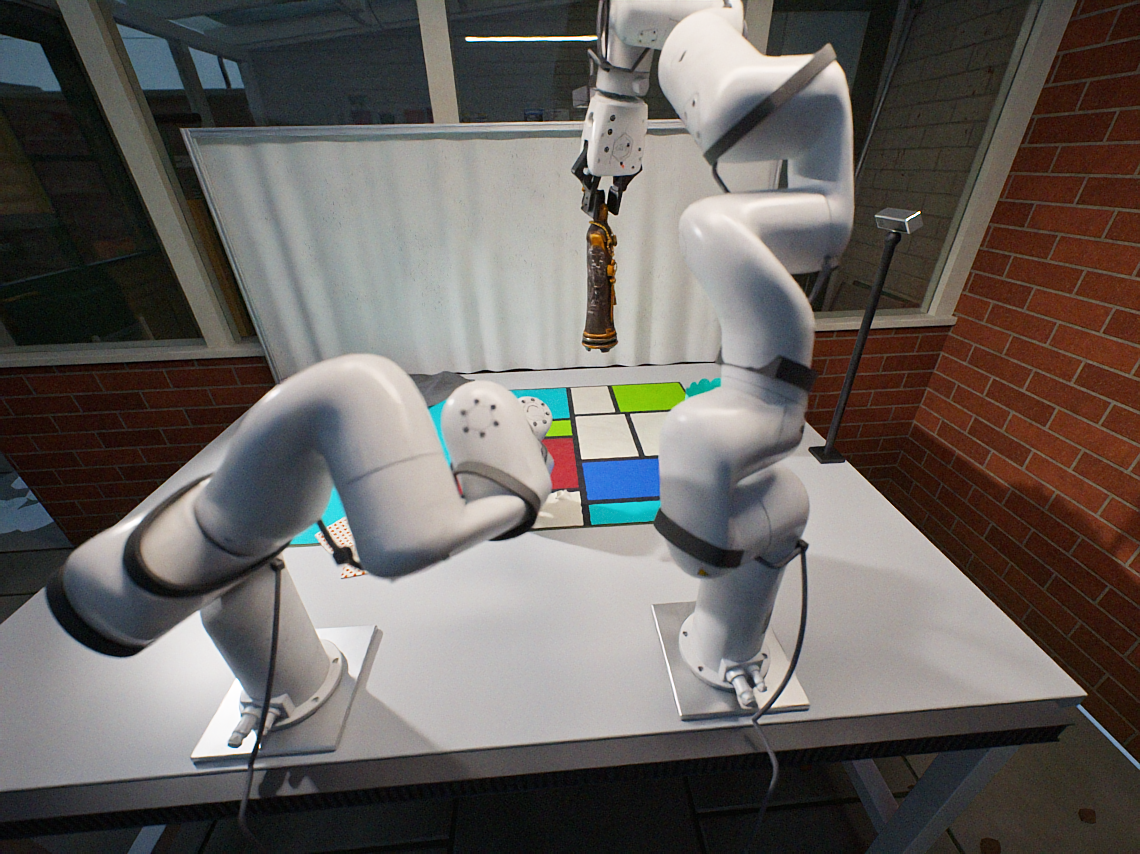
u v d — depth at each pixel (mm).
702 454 422
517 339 1567
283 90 3261
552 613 742
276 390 327
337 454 331
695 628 642
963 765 749
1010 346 1497
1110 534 1255
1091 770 1213
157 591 341
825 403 1836
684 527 468
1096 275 1255
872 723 592
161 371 1570
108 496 1800
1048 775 1205
